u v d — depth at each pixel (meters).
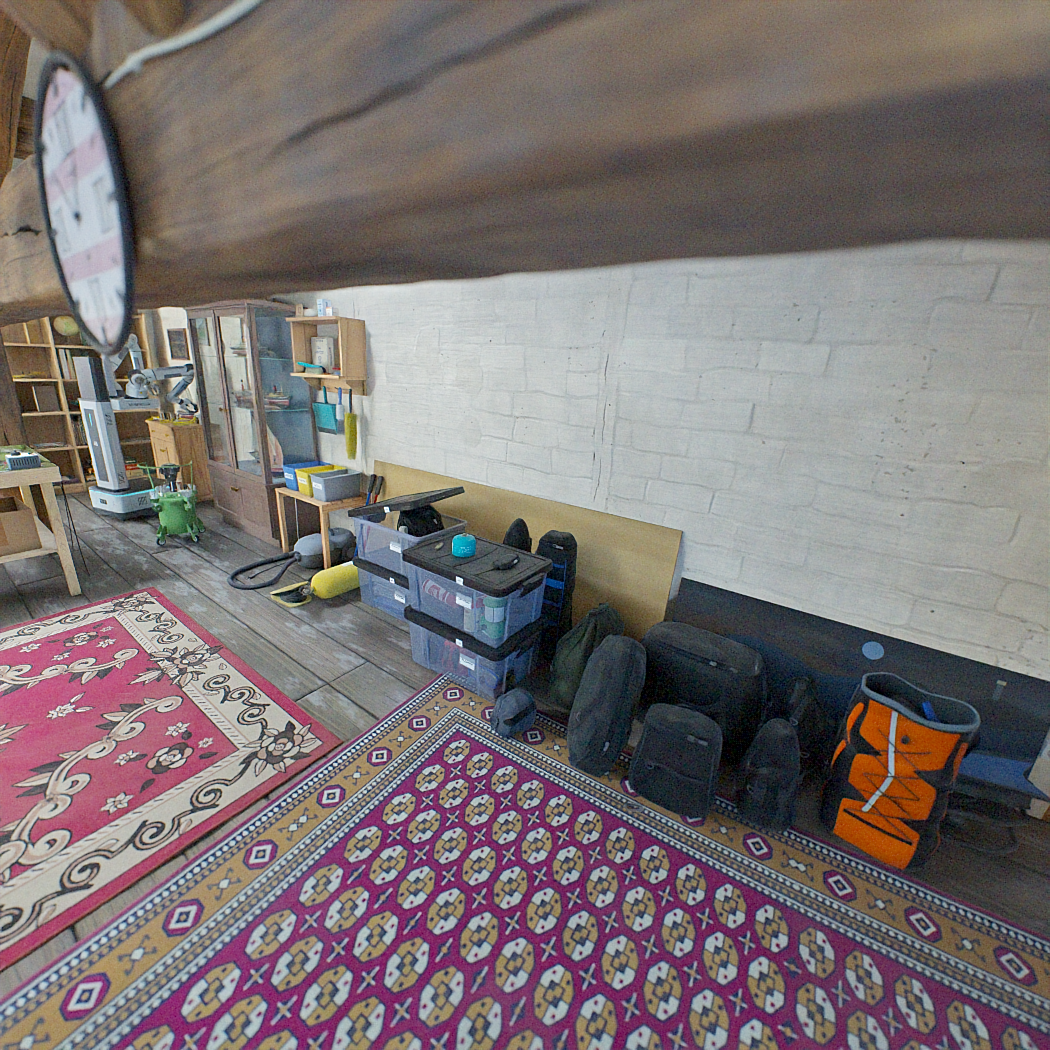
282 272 0.641
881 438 1.566
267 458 3.218
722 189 0.289
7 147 1.678
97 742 1.599
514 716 1.741
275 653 2.206
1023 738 1.474
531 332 2.259
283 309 3.068
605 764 1.582
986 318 1.342
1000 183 0.241
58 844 1.241
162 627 2.332
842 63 0.193
